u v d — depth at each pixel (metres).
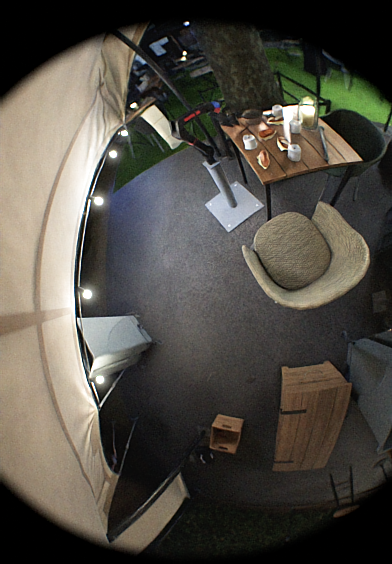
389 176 0.536
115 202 2.411
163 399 1.718
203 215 1.587
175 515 0.801
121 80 0.466
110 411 2.318
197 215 1.620
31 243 0.246
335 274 0.595
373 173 0.663
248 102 0.822
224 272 1.462
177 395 1.627
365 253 0.405
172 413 1.651
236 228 1.422
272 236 0.876
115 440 2.347
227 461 1.254
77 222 0.728
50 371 0.317
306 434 0.617
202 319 1.538
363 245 0.420
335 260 0.657
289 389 0.792
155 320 1.802
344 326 0.936
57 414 0.265
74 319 0.774
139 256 1.978
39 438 0.125
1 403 0.073
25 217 0.194
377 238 0.764
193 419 1.515
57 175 0.303
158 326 1.779
